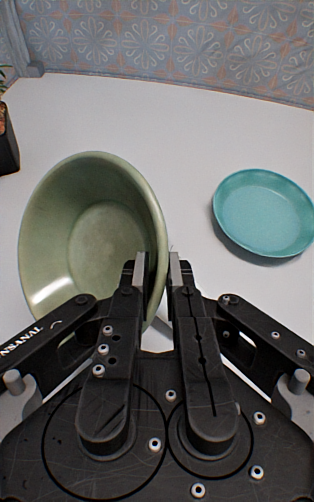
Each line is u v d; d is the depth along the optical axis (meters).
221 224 0.338
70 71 0.529
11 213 0.355
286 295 0.310
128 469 0.053
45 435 0.058
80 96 0.491
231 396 0.061
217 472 0.052
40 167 0.397
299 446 0.056
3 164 0.367
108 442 0.052
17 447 0.055
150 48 0.461
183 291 0.110
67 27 0.445
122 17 0.418
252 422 0.062
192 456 0.055
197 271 0.322
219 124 0.459
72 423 0.062
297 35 0.384
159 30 0.429
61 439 0.058
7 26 0.423
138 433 0.060
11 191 0.374
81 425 0.054
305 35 0.380
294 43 0.397
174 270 0.130
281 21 0.372
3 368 0.075
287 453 0.055
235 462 0.054
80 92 0.498
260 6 0.359
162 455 0.055
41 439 0.057
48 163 0.402
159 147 0.425
